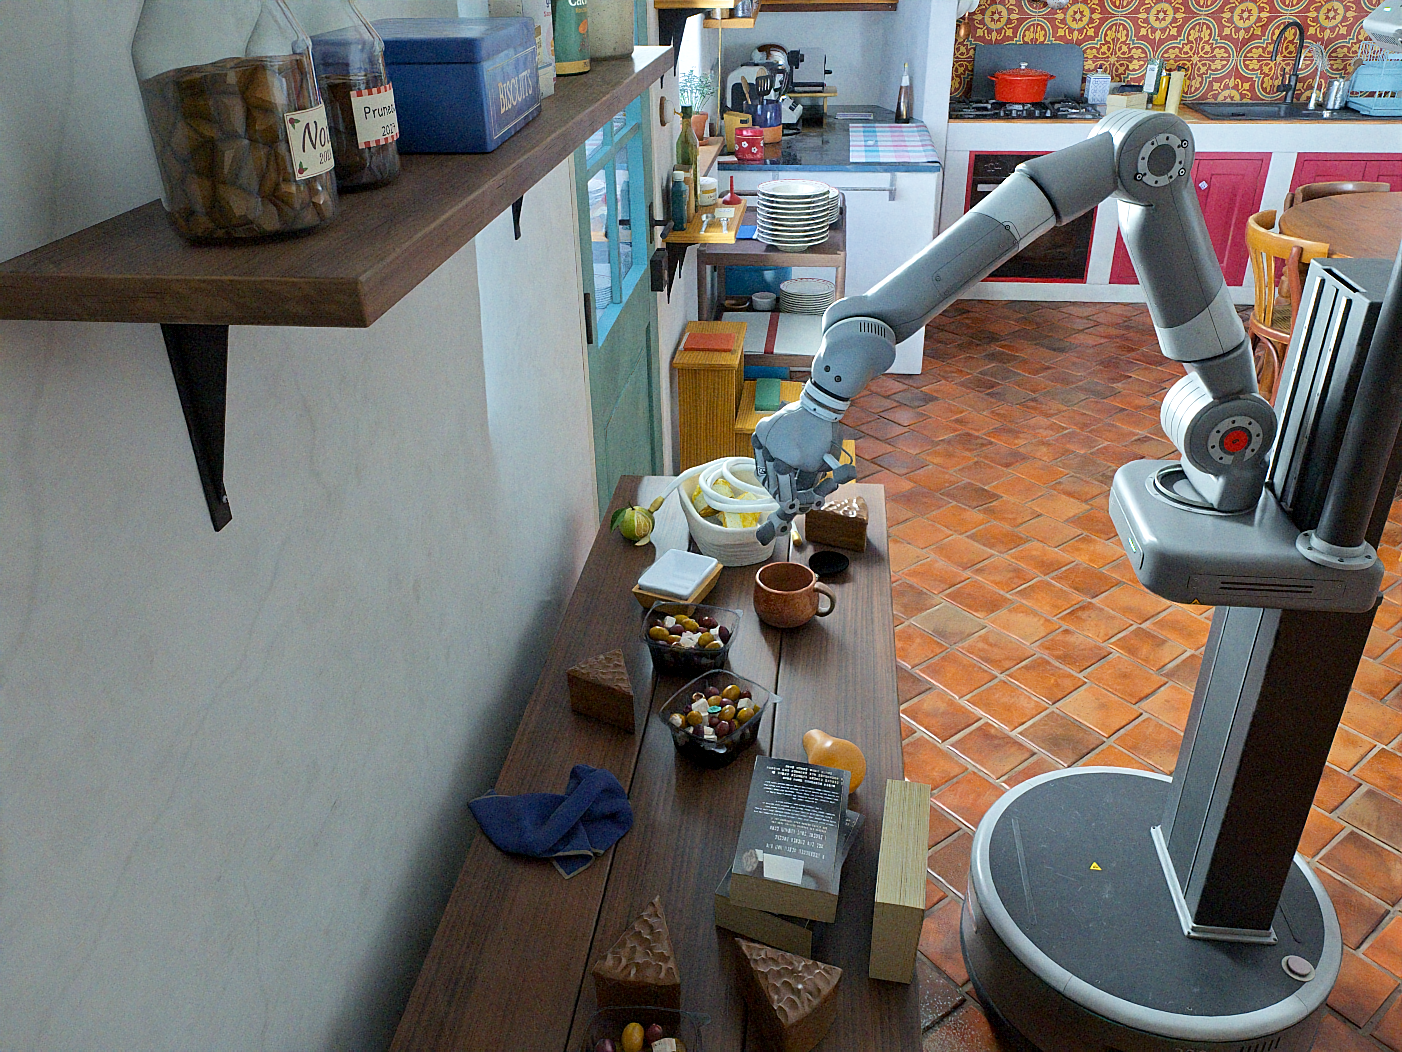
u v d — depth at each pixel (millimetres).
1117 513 1566
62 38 658
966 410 4352
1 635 629
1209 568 1383
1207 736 1747
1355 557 1354
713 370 3201
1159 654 2900
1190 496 1518
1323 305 1414
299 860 1009
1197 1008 1662
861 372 1323
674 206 2954
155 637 776
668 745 1397
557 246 1862
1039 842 1965
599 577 1757
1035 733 2629
